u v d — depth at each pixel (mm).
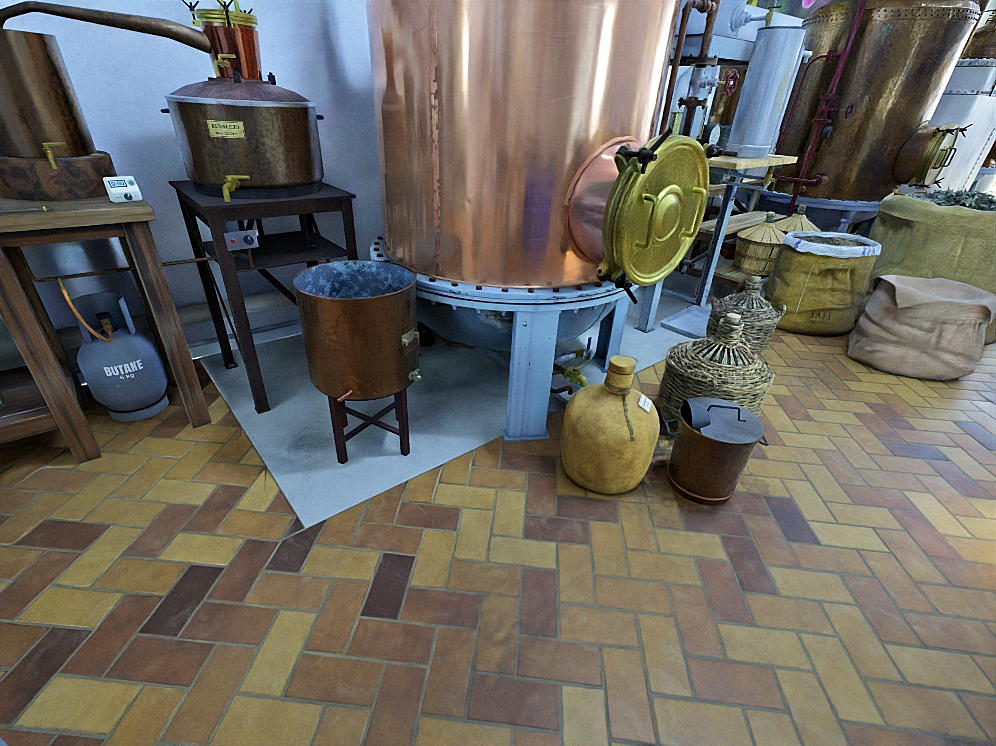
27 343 1582
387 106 1683
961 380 2697
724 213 3119
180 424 2049
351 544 1552
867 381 2639
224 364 2480
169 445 1930
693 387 1975
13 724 1104
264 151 1754
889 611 1438
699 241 4404
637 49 1510
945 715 1203
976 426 2307
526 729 1127
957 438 2214
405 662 1244
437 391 2360
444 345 2790
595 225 1592
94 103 1921
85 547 1505
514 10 1365
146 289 1721
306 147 1865
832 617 1411
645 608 1403
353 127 2556
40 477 1754
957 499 1867
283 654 1248
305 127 1841
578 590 1443
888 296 2620
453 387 2398
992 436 2241
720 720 1163
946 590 1512
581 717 1153
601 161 1578
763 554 1592
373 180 2740
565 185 1614
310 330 1591
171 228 2239
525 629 1332
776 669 1273
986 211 2752
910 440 2184
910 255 2956
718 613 1402
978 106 4228
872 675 1275
